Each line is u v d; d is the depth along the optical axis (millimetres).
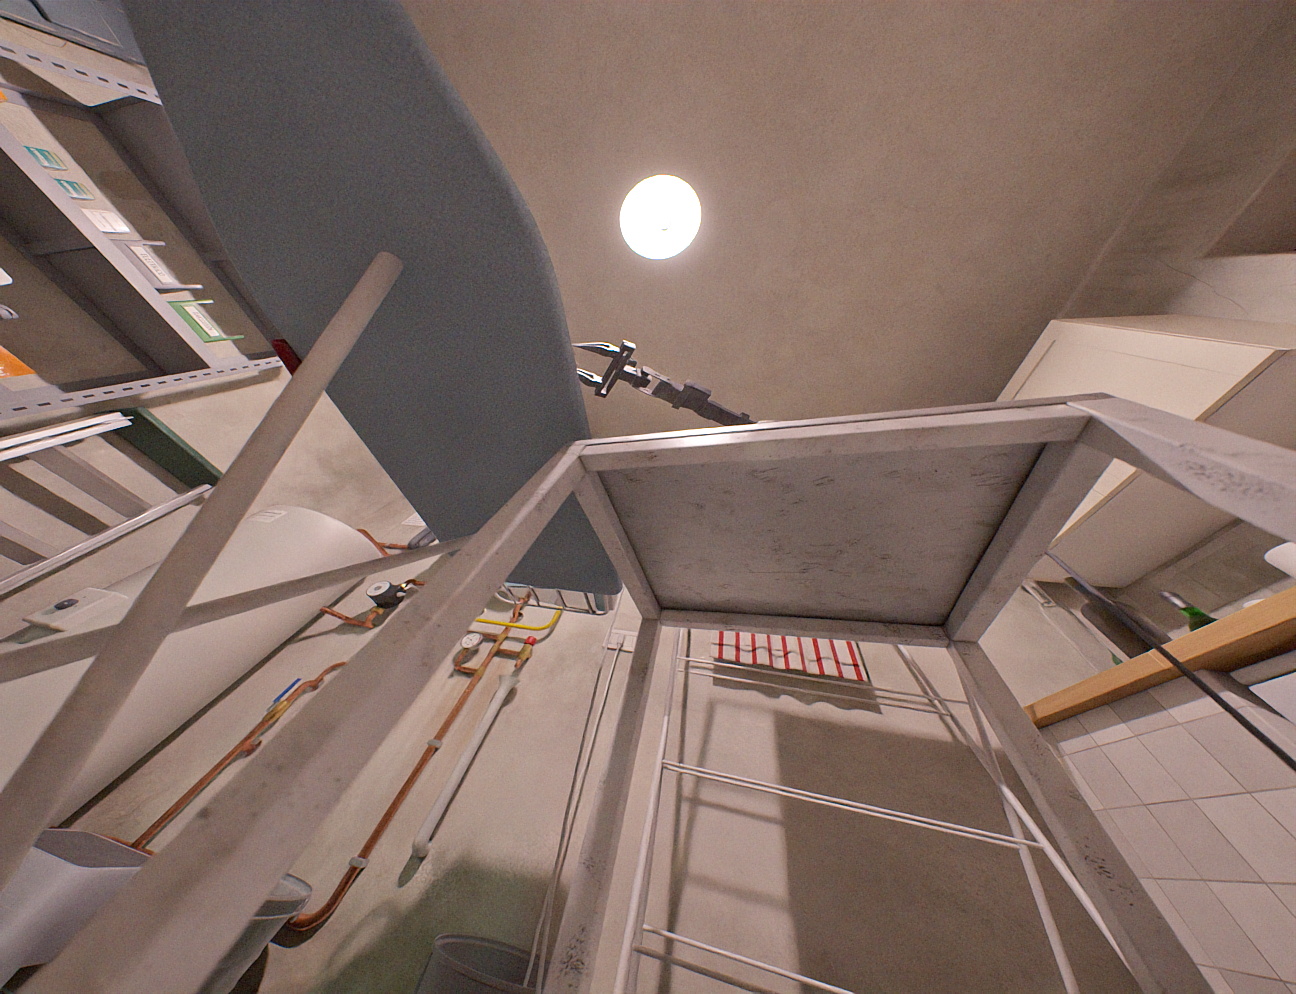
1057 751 785
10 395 825
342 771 151
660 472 417
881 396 1938
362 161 306
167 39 276
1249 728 237
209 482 1325
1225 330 890
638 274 1757
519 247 329
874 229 1471
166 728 935
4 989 659
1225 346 784
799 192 1438
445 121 277
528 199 1632
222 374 1169
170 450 1223
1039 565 1220
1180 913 571
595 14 1227
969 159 1289
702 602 604
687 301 1798
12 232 962
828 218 1476
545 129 1456
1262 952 489
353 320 316
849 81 1220
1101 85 1129
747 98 1292
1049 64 1121
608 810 400
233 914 118
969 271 1505
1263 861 494
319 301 408
